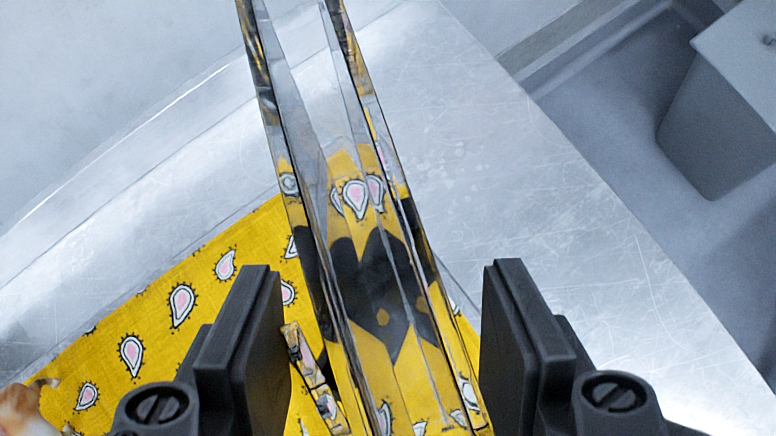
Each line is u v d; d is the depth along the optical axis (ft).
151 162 2.149
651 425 0.224
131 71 2.080
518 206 2.051
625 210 2.023
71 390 1.665
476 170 2.105
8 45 1.588
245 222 1.823
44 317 2.007
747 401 1.763
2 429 1.229
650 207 4.729
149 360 1.691
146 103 2.276
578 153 2.105
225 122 2.232
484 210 2.054
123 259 2.068
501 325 0.330
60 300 2.027
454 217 2.051
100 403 1.649
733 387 1.785
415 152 2.141
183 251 1.808
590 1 4.255
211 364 0.261
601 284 1.941
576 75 5.181
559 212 2.035
